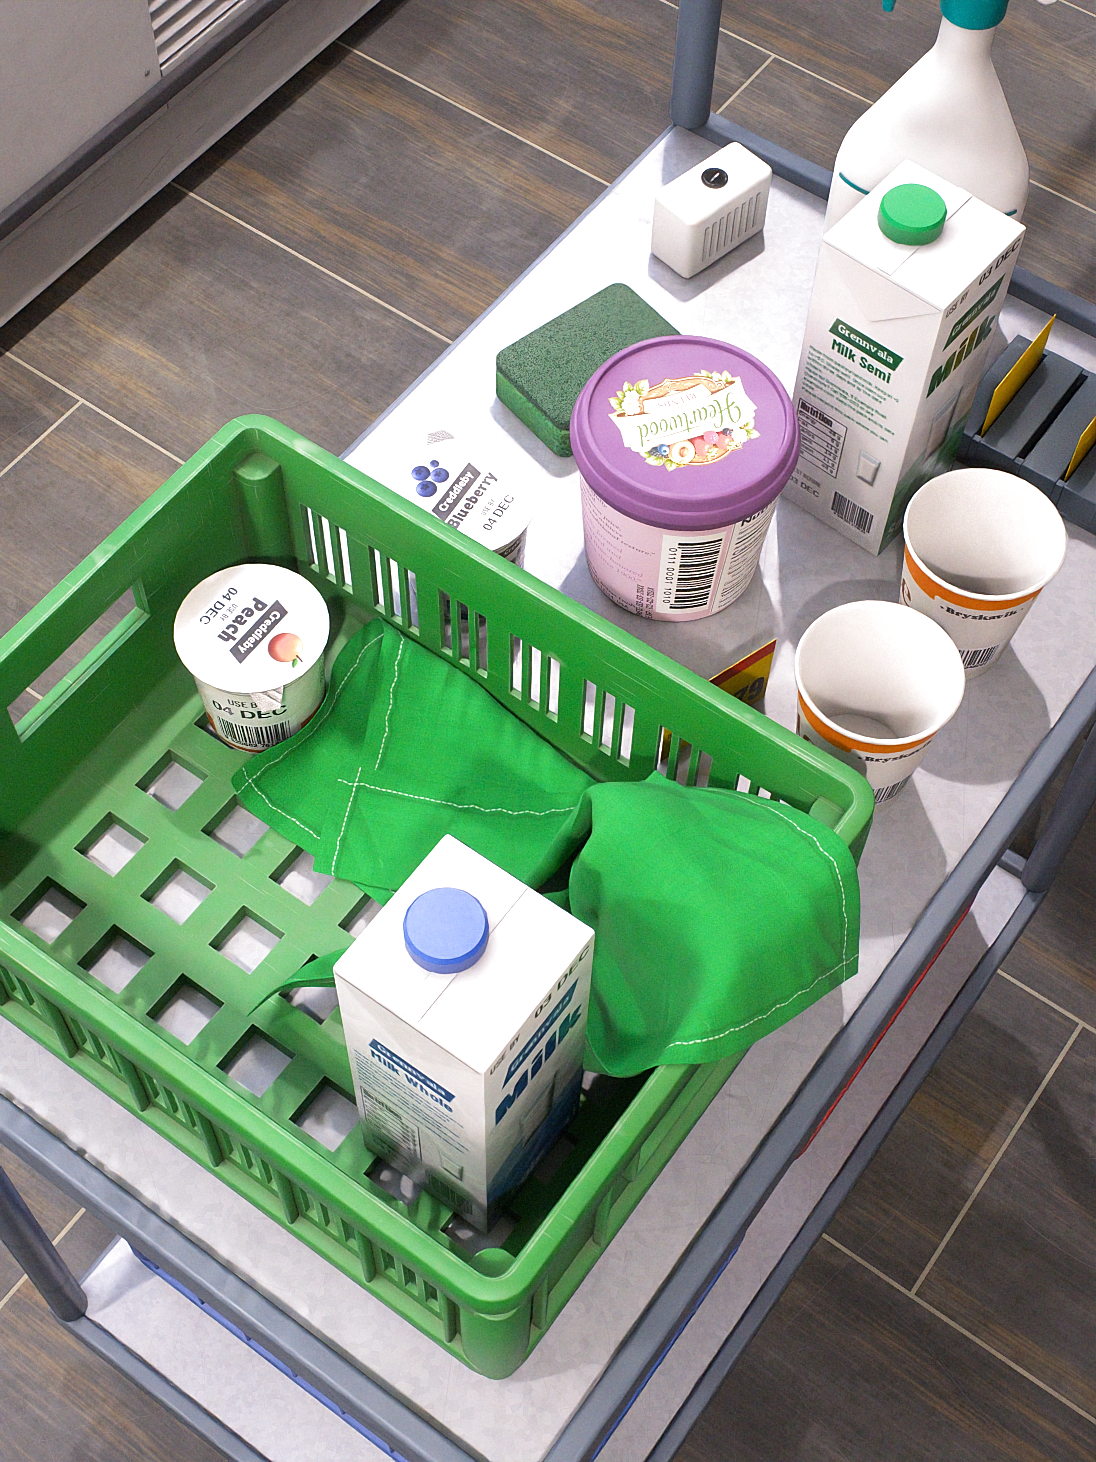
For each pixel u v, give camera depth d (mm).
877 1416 1629
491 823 976
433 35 2468
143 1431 1613
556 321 1125
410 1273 869
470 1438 845
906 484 1042
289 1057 931
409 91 2416
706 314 1172
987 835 984
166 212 2306
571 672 939
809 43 2472
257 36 2245
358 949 735
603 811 858
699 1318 1454
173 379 2178
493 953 735
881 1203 1720
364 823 978
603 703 945
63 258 2164
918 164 1065
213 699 960
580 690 947
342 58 2444
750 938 817
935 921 960
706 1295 1446
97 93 2023
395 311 2235
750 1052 936
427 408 1132
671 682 889
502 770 983
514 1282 749
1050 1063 1788
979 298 951
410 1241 757
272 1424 1410
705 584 1028
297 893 975
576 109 2405
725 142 1239
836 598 1070
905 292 926
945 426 1037
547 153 2366
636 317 1128
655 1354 861
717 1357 1428
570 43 2464
